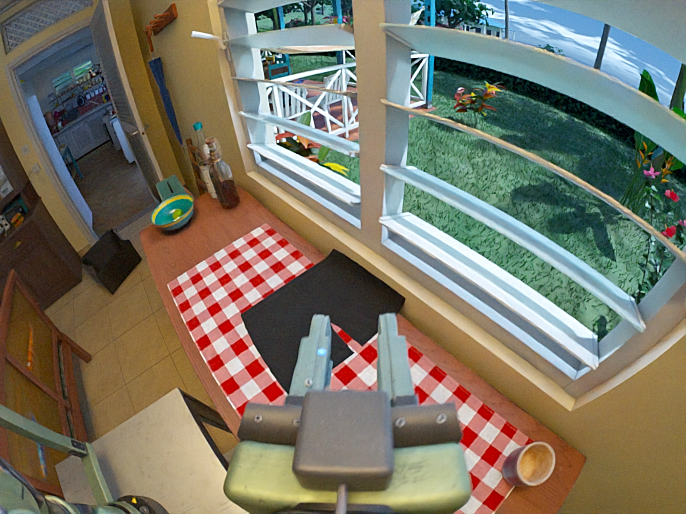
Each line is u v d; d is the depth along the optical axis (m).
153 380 1.370
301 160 0.859
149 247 0.885
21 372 0.623
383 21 0.325
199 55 0.806
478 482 0.352
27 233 1.387
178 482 0.413
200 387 1.355
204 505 0.382
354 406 0.089
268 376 0.557
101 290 1.898
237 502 0.073
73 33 1.174
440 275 0.571
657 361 0.179
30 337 0.836
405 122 0.481
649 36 0.102
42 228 1.527
